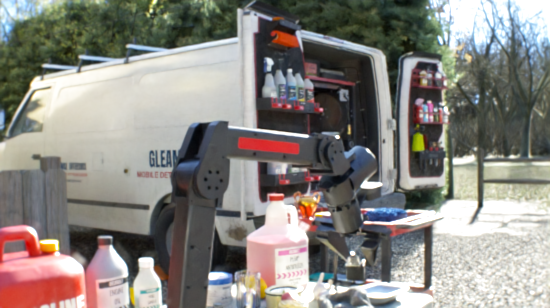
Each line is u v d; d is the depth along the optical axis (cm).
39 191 303.8
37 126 1479.1
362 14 846.6
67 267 113.5
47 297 107.4
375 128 593.6
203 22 1189.1
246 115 382.0
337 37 943.5
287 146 100.5
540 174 2126.2
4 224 286.0
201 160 89.0
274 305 154.7
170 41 1176.0
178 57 537.2
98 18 1377.6
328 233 116.1
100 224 589.6
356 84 610.5
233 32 1047.0
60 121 632.8
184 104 514.4
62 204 315.3
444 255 629.7
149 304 143.9
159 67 548.8
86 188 596.9
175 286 89.9
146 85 552.1
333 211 110.5
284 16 419.8
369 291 168.3
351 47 546.1
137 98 555.8
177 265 90.2
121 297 134.6
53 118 643.1
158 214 546.5
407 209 884.0
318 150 104.2
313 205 267.6
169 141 520.3
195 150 97.4
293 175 402.6
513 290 456.0
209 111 494.7
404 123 583.9
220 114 486.6
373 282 290.7
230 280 164.0
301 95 419.0
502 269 540.3
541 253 604.9
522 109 4053.7
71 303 112.6
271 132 98.6
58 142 629.4
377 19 836.4
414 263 595.0
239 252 689.6
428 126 602.8
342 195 108.1
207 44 519.0
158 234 528.6
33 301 104.5
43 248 117.5
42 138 652.4
